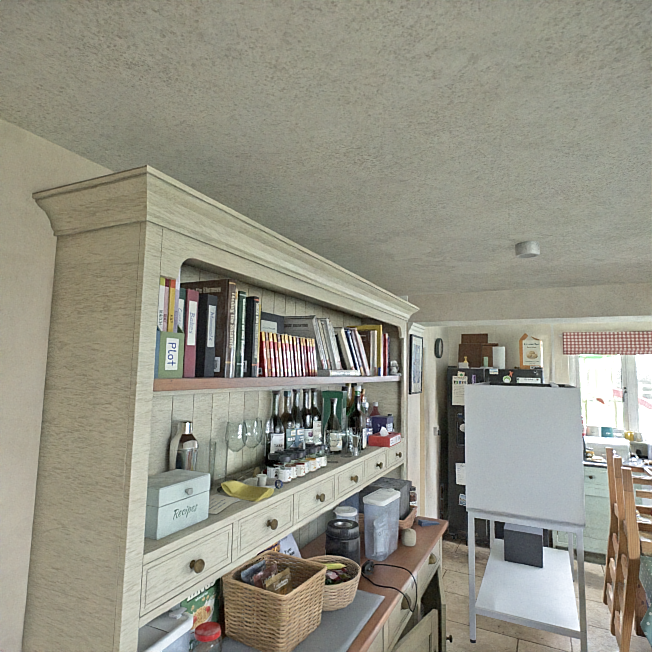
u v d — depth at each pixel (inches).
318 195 54.38
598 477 164.53
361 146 42.29
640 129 38.51
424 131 39.44
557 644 114.76
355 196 54.45
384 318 93.26
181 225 40.66
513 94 34.00
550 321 114.88
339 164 46.07
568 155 43.27
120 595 34.85
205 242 43.79
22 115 38.33
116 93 34.92
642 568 96.71
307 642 53.65
